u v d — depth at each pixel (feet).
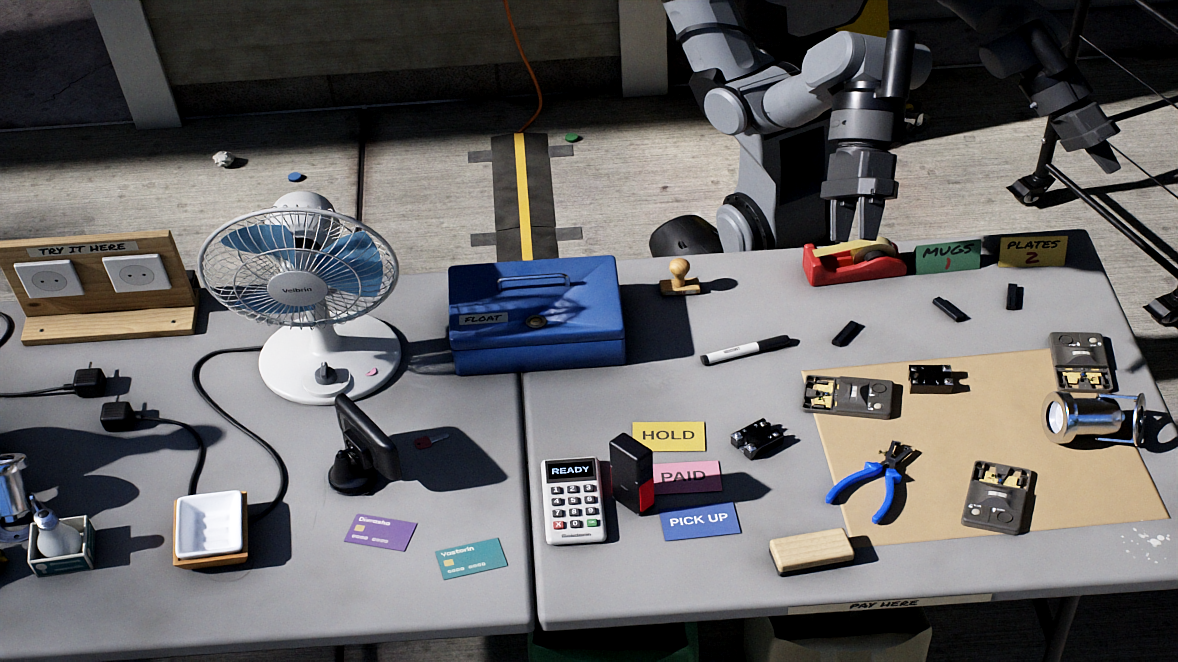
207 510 7.383
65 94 13.896
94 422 7.936
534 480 7.538
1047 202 12.264
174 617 7.067
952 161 12.671
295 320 8.325
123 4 12.432
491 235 12.289
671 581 7.080
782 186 9.032
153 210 12.705
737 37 7.314
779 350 8.069
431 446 7.717
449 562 7.206
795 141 8.831
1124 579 6.988
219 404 7.984
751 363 8.013
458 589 7.103
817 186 9.027
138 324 8.347
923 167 12.635
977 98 13.241
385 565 7.218
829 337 8.118
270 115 13.536
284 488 7.571
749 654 9.336
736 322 8.227
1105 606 9.604
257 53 13.042
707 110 7.392
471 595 7.077
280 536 7.365
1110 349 7.965
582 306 7.941
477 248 12.195
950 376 7.884
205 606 7.102
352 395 7.925
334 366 7.997
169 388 8.080
